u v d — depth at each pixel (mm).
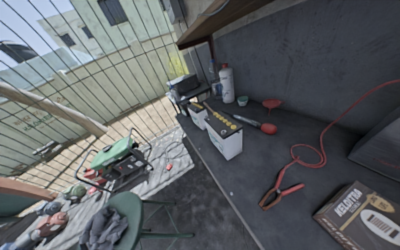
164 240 601
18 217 1053
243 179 282
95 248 258
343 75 255
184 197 785
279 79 433
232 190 269
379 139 163
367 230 119
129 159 937
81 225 810
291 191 208
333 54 252
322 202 188
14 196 972
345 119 296
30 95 1445
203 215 655
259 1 252
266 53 422
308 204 195
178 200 780
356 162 210
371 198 139
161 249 567
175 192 838
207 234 571
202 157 389
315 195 201
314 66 306
